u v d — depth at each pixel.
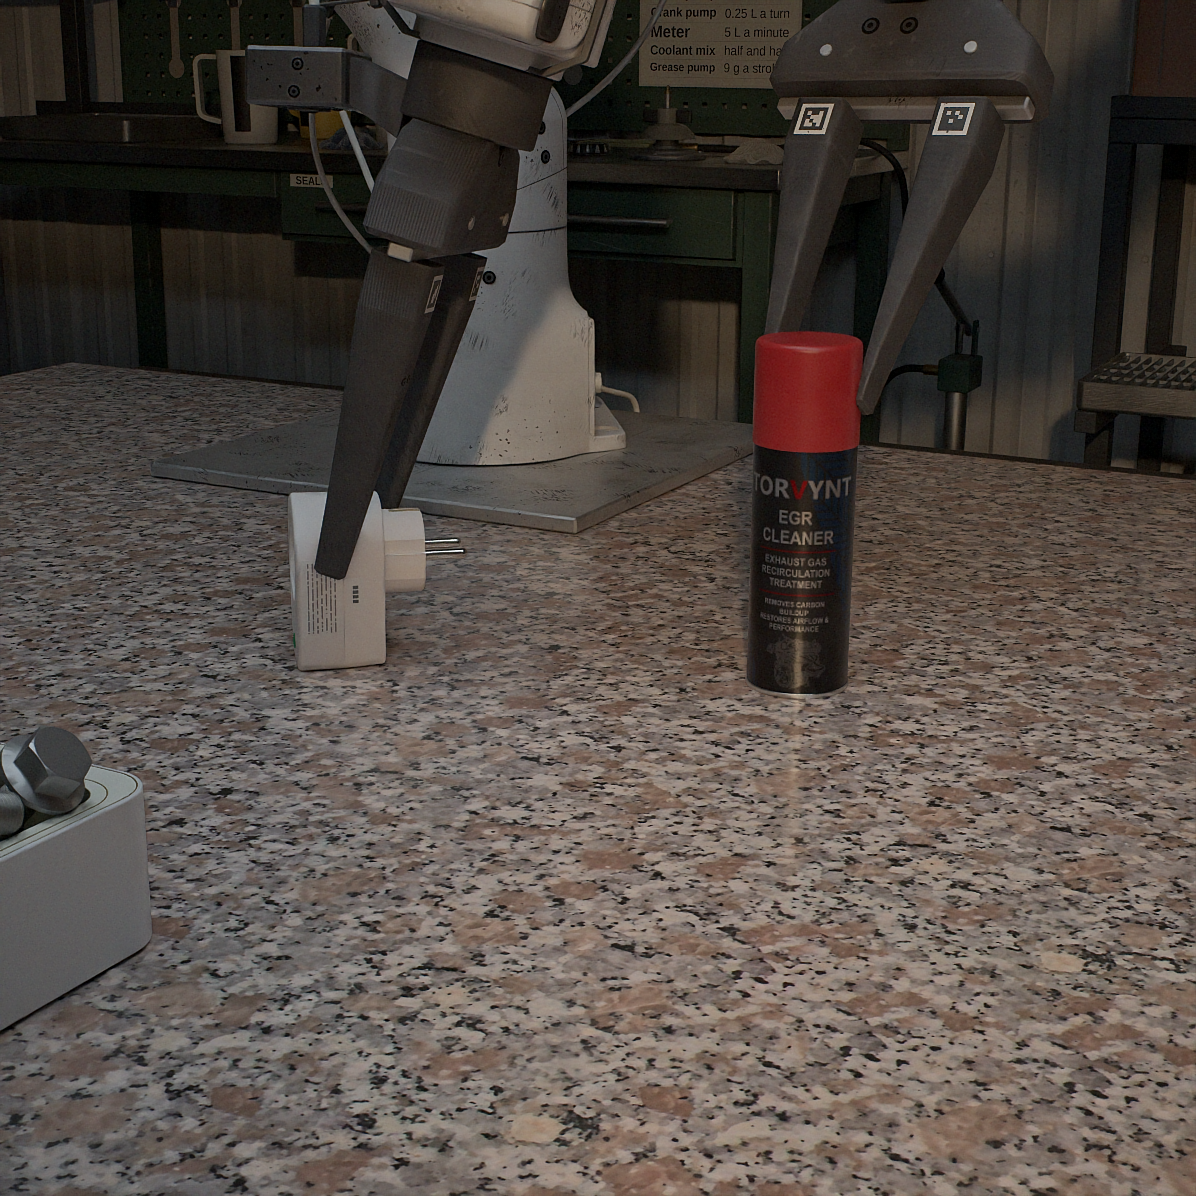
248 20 3.828
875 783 0.708
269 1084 0.501
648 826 0.668
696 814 0.678
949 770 0.721
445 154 0.748
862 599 0.942
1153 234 3.208
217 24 3.863
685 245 2.931
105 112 3.705
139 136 3.391
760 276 2.890
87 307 4.260
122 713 0.775
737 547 1.037
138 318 4.102
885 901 0.611
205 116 3.358
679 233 2.931
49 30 4.094
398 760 0.727
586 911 0.602
